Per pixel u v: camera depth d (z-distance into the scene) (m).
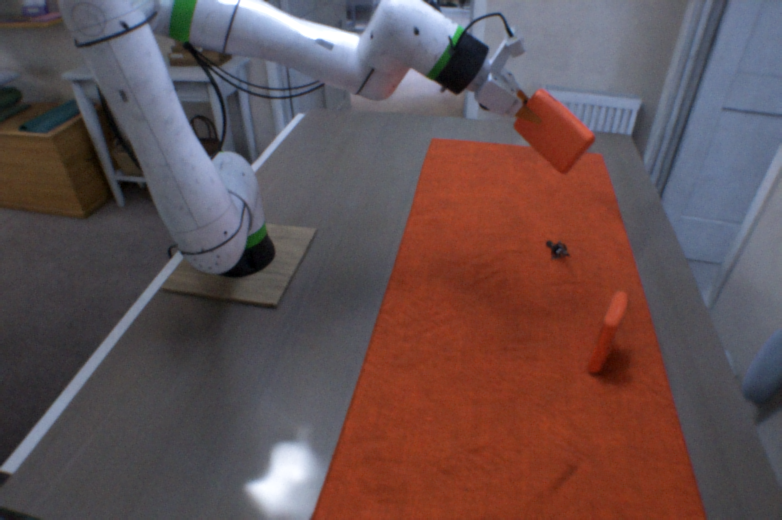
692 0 1.690
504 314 0.999
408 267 1.123
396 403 0.835
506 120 2.259
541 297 1.036
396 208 1.319
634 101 1.967
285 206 1.337
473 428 0.792
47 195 2.629
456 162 1.521
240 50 0.823
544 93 0.831
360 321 0.992
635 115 2.005
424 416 0.813
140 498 0.696
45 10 2.328
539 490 0.701
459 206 1.321
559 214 1.286
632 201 1.338
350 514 0.681
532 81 2.119
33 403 1.684
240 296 1.036
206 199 0.788
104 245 2.461
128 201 2.805
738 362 1.161
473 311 1.008
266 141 2.629
